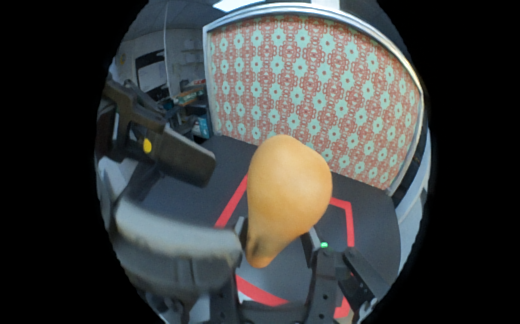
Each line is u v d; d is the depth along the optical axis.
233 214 0.430
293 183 0.052
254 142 0.804
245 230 0.094
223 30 0.491
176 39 1.909
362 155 0.489
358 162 0.518
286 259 0.309
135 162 1.470
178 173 0.055
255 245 0.075
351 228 0.356
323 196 0.053
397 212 0.455
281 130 0.667
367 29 0.185
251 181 0.066
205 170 0.065
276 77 0.532
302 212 0.051
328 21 0.288
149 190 1.184
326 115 0.508
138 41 0.793
